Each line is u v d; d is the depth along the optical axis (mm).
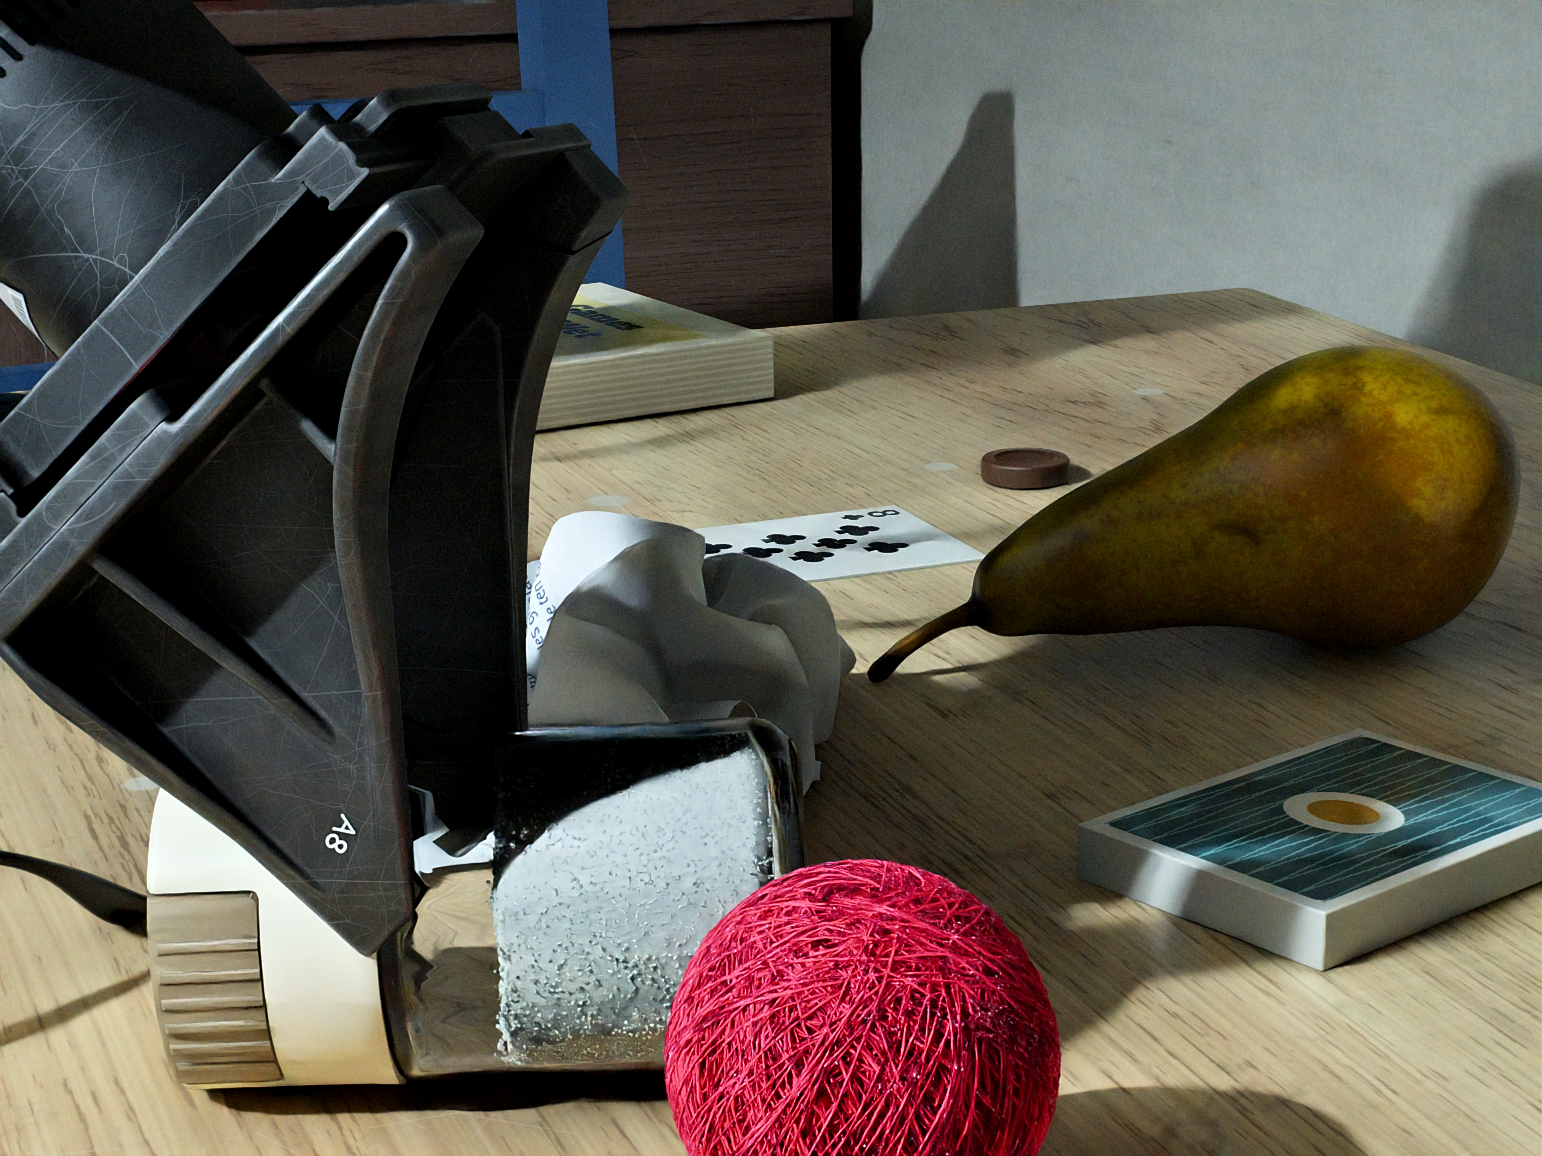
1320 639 740
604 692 617
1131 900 597
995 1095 434
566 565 648
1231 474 718
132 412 454
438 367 533
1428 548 716
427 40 1862
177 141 480
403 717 544
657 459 956
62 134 477
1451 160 1351
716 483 925
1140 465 729
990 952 441
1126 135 1646
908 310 1962
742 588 649
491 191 504
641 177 1933
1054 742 688
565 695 621
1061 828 635
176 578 475
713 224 1958
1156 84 1607
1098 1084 517
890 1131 428
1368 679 730
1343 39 1426
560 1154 494
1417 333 1393
